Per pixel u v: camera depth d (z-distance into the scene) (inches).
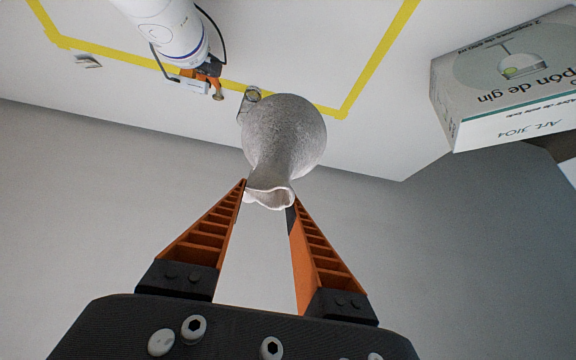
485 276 39.19
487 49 18.31
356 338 2.53
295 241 5.33
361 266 33.58
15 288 22.09
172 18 11.10
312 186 38.53
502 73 16.67
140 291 2.62
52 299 22.43
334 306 3.19
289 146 8.58
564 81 14.28
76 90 27.73
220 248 3.97
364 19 18.41
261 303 27.42
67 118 32.39
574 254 49.14
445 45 19.76
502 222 47.79
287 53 21.49
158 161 32.97
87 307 2.09
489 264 40.83
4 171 26.85
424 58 20.93
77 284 23.54
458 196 48.05
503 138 18.15
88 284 23.78
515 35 17.61
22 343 20.42
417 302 33.19
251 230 31.66
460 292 36.12
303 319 2.55
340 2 17.49
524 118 16.15
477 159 57.57
